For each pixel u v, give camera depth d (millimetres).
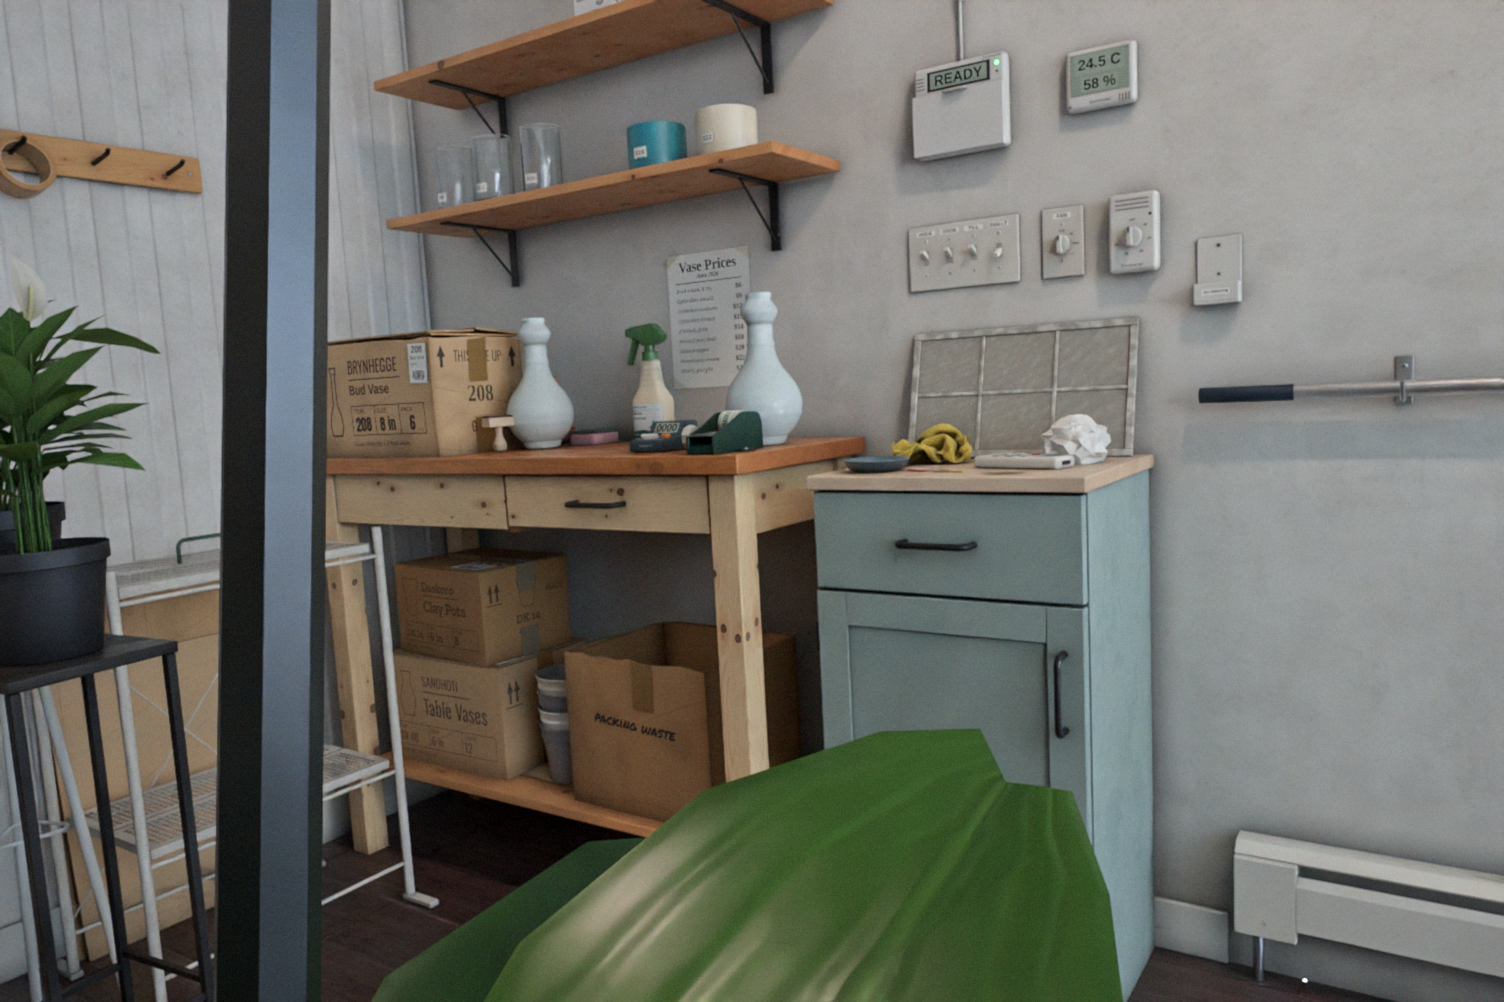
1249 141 1616
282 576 61
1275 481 1653
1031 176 1805
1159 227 1692
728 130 1909
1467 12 1449
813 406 2099
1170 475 1739
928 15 1871
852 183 1993
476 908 2111
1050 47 1762
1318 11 1545
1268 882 1658
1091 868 83
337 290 2471
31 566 1329
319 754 63
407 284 2635
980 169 1853
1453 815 1574
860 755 98
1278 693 1688
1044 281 1815
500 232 2517
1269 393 1601
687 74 2168
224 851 60
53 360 1548
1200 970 1763
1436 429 1527
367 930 2046
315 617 63
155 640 1468
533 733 2261
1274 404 1641
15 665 1354
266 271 61
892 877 90
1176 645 1767
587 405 2431
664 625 2273
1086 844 85
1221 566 1712
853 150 1983
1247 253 1636
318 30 63
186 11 2175
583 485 1892
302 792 61
